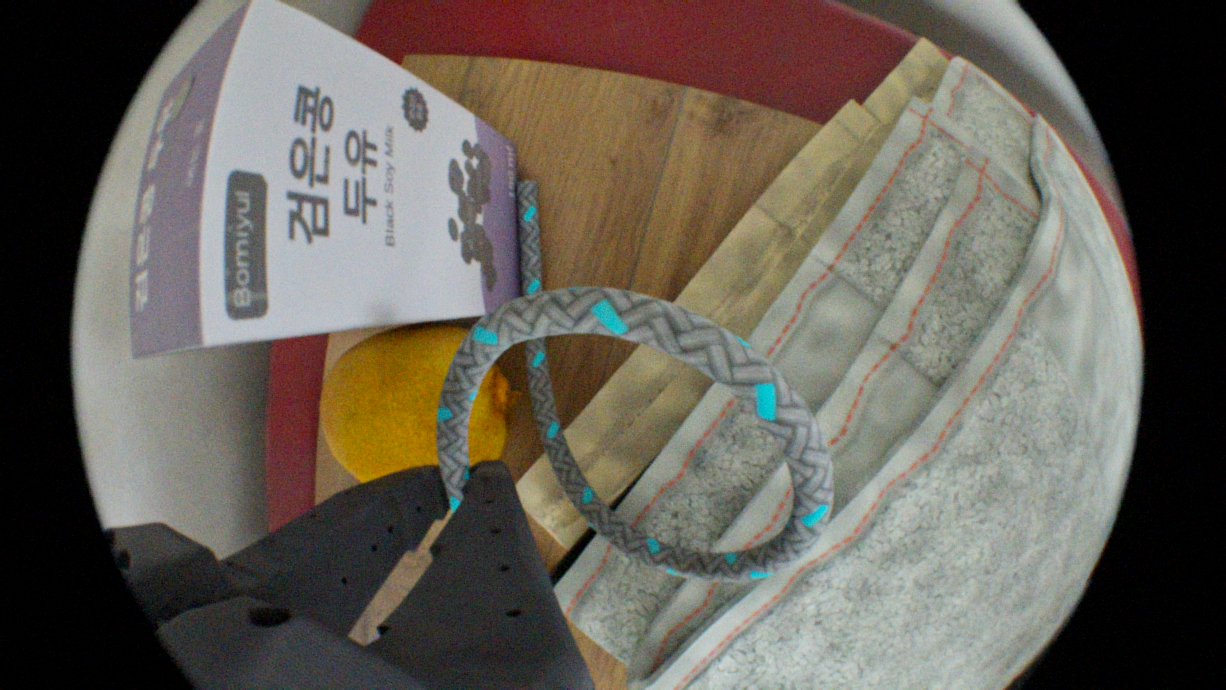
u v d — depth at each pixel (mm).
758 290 117
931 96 107
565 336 141
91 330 118
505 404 130
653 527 106
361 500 74
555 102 134
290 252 56
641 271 135
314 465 175
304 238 58
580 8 132
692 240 131
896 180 89
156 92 113
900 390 84
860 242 93
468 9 140
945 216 81
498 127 139
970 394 76
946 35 184
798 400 57
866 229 92
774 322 99
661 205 131
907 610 82
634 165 132
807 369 96
